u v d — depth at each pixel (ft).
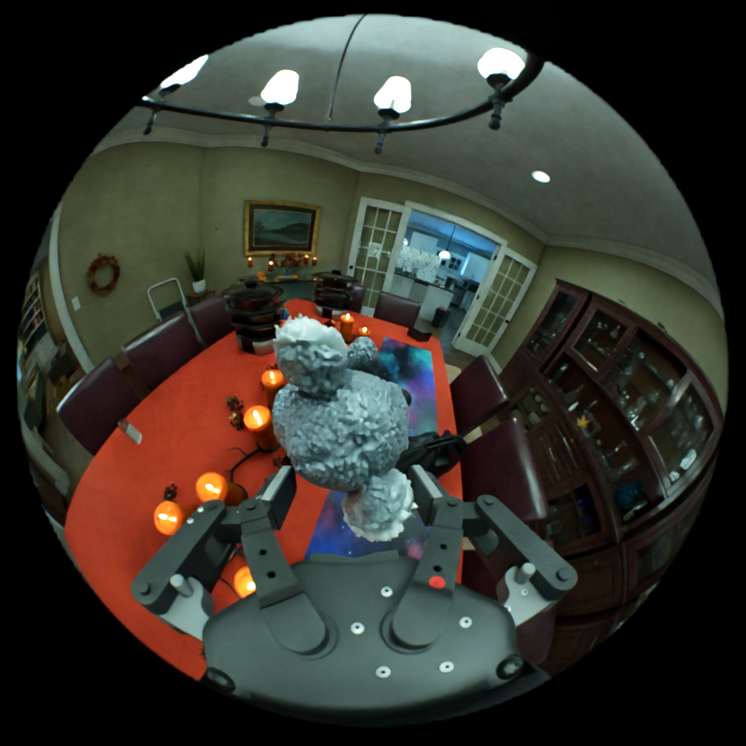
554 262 5.207
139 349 1.321
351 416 0.269
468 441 5.263
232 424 1.604
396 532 0.238
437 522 0.175
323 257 8.070
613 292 2.367
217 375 2.160
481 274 18.823
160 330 1.655
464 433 2.733
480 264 18.339
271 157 3.358
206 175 2.441
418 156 3.782
